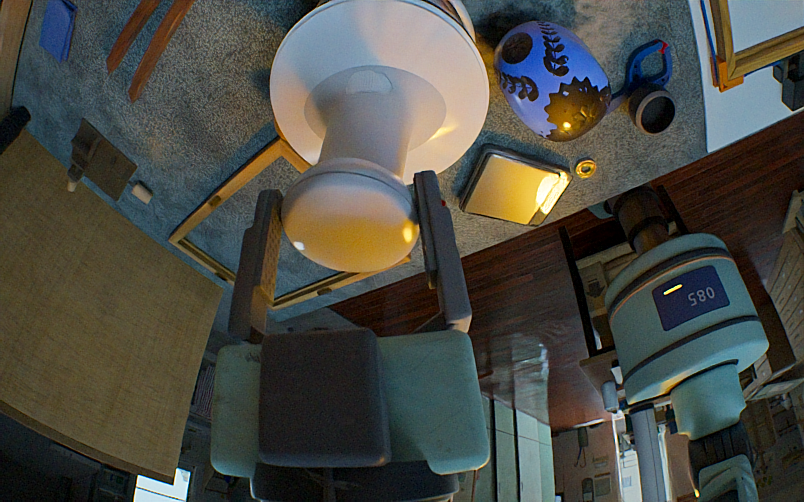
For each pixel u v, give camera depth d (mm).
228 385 100
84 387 398
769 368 2257
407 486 79
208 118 407
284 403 79
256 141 437
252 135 430
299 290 688
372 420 77
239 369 104
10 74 281
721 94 329
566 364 3280
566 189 483
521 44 256
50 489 1541
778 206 1550
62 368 374
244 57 348
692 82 333
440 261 146
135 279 568
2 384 264
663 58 316
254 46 339
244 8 304
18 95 325
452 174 474
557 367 3332
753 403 3262
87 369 416
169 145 436
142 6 265
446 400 98
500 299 2328
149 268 604
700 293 506
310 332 91
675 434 5037
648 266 613
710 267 525
